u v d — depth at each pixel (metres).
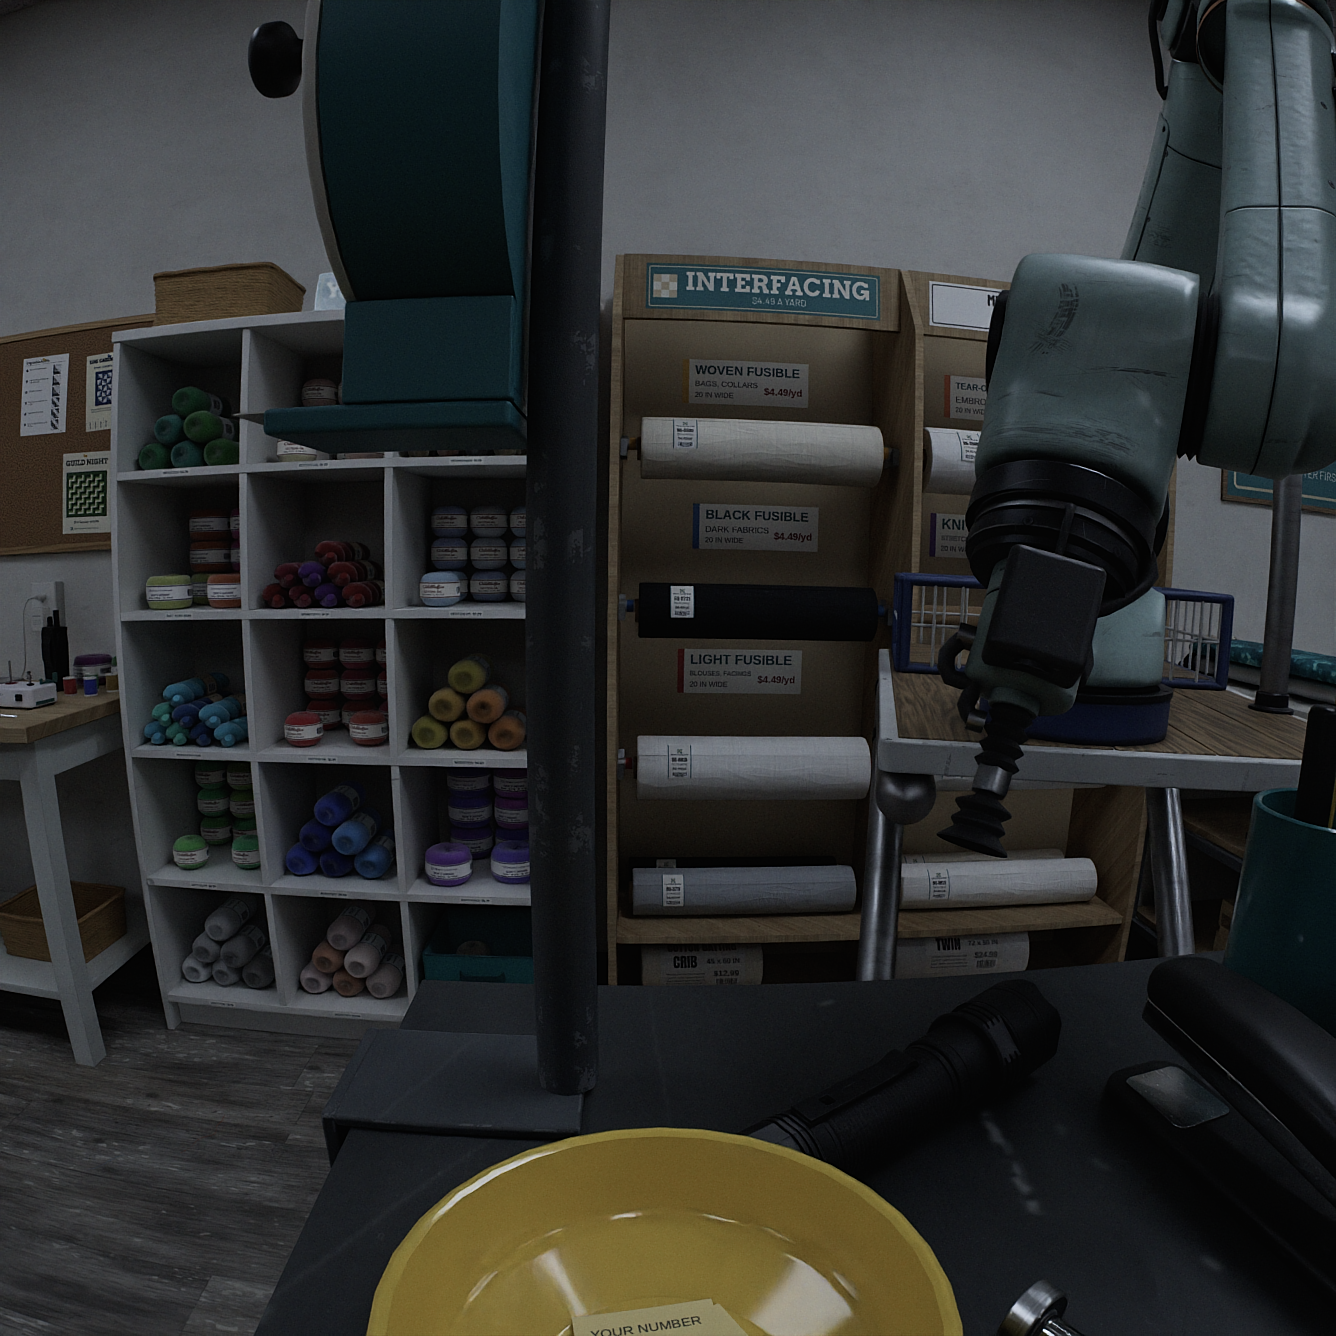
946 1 1.775
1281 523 0.757
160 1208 1.201
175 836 1.847
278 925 1.756
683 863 2.009
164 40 1.697
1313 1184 0.183
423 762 1.690
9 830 2.029
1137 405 0.261
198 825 1.965
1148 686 0.634
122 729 1.652
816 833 2.098
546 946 0.270
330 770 2.011
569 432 0.244
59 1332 0.882
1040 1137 0.255
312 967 1.835
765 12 1.772
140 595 1.690
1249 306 0.248
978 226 1.883
